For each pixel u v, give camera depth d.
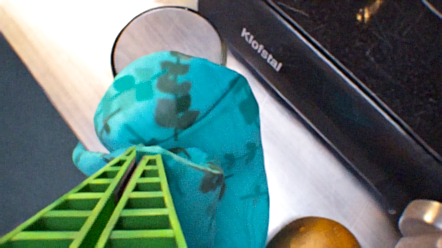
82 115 0.230
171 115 0.141
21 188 1.092
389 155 0.176
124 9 0.260
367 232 0.206
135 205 0.089
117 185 0.095
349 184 0.216
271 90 0.238
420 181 0.169
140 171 0.103
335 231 0.172
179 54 0.138
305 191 0.214
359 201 0.212
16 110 1.185
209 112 0.155
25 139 1.149
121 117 0.134
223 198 0.202
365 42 0.177
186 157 0.157
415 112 0.163
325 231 0.171
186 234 0.143
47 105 1.192
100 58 0.245
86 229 0.073
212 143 0.170
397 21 0.182
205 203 0.143
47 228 0.080
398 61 0.173
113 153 0.139
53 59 0.245
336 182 0.216
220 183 0.144
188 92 0.142
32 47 0.248
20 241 0.071
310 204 0.211
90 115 0.230
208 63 0.145
